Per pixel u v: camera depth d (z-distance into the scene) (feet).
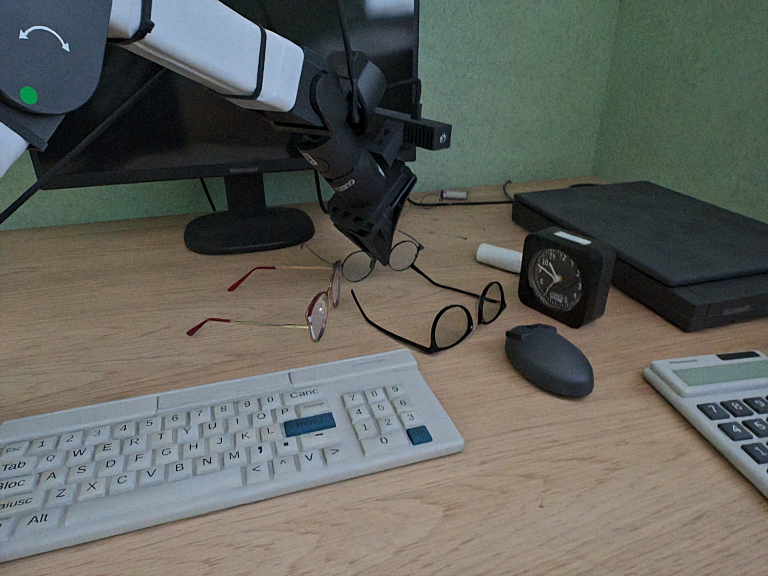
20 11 0.851
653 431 1.432
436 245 2.631
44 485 1.206
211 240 2.586
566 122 3.689
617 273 2.154
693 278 1.913
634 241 2.218
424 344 1.826
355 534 1.151
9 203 2.933
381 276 2.316
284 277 2.314
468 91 3.397
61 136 2.295
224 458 1.275
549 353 1.584
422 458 1.319
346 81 1.743
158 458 1.276
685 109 3.061
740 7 2.667
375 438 1.331
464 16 3.193
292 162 2.622
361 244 2.208
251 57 1.367
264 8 2.305
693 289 1.907
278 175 3.284
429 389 1.530
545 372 1.561
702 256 2.073
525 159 3.722
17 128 0.918
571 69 3.532
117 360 1.753
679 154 3.143
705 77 2.909
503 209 3.125
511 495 1.242
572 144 3.777
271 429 1.364
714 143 2.910
